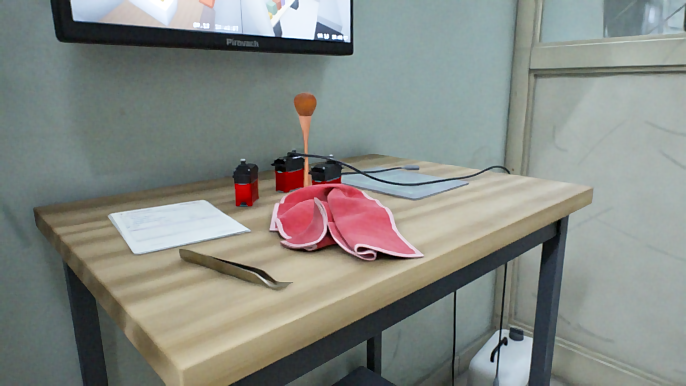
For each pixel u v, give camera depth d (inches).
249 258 14.98
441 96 43.14
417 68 39.99
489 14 46.43
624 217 46.39
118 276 13.65
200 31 21.90
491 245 17.70
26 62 20.76
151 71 24.57
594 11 64.97
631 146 44.86
